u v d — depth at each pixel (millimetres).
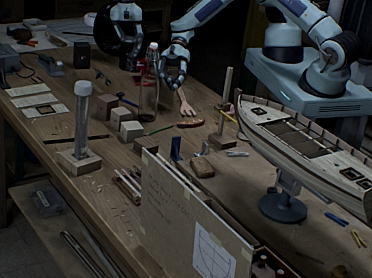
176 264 1496
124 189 1846
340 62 2179
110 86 2482
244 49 5086
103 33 2634
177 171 1931
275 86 2438
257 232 1721
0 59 2350
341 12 2519
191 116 2333
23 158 2968
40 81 2438
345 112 2339
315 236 1735
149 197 1529
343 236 1750
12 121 2217
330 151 1686
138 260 1590
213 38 5508
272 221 1774
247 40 5026
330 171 1584
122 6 2229
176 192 1405
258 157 2085
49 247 2485
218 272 1335
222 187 1899
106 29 2621
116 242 1670
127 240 1655
